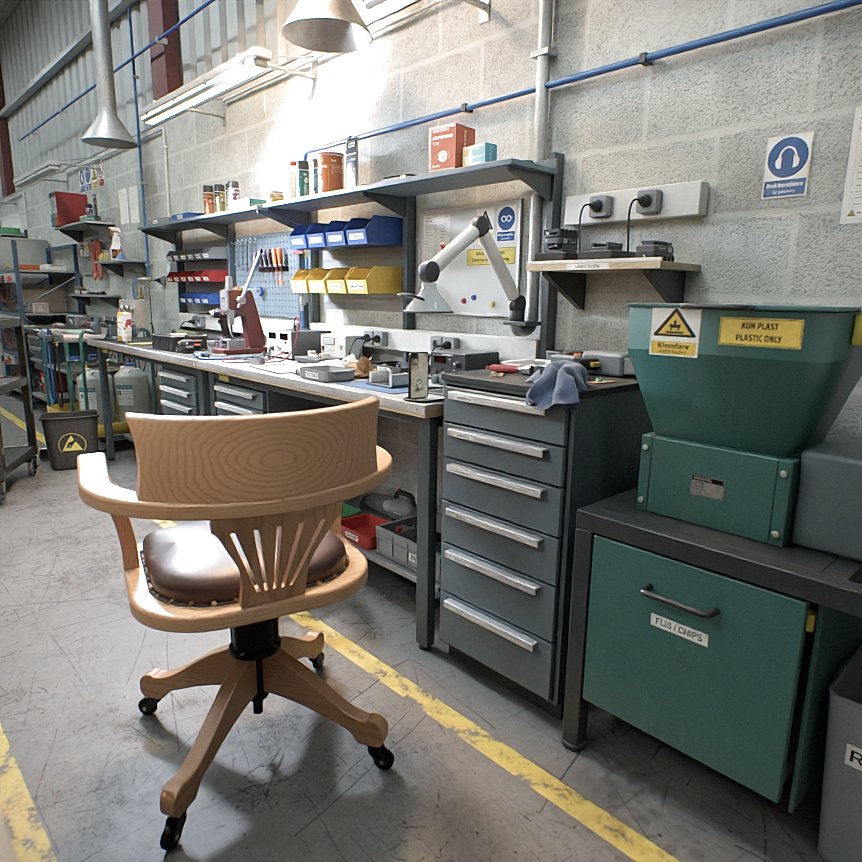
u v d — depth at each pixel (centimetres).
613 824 153.8
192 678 181.0
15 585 273.2
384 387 238.1
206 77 331.7
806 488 140.8
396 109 297.9
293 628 241.6
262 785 164.4
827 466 137.2
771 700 136.8
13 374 758.2
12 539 323.3
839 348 134.6
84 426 447.2
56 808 156.1
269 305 401.5
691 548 145.3
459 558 202.4
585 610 169.5
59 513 361.9
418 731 185.6
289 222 357.4
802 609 129.8
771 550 141.5
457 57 267.0
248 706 195.7
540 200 241.1
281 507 136.3
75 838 147.6
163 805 143.2
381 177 311.8
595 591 166.5
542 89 233.0
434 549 220.6
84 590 269.6
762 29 179.6
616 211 217.1
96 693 200.9
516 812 157.0
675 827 153.3
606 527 161.2
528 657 190.1
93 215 593.7
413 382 212.0
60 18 664.2
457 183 253.9
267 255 384.5
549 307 243.7
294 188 331.1
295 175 330.2
